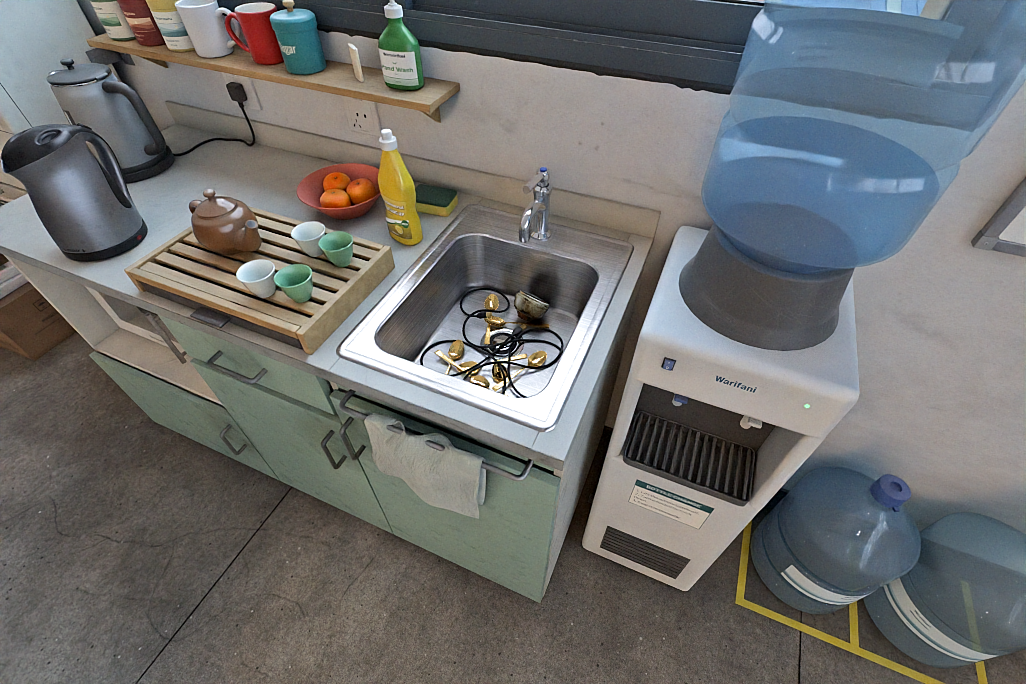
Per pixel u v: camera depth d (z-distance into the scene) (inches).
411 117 42.14
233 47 43.56
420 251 38.84
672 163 35.82
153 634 49.80
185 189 45.06
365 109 43.07
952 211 30.80
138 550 55.45
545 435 27.40
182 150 50.24
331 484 49.43
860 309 37.67
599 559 55.00
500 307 42.47
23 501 59.33
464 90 38.47
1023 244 29.94
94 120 42.17
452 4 36.33
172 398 51.42
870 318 37.85
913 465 46.12
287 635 49.79
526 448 26.97
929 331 36.67
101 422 67.03
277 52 40.11
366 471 42.17
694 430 39.88
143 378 51.00
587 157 38.16
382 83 37.92
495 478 32.41
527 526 35.93
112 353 52.29
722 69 30.62
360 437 37.21
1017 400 37.60
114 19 43.41
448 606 51.68
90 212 35.71
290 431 43.06
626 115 34.80
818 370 27.14
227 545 55.87
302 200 39.90
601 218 40.86
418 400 29.00
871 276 35.61
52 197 34.28
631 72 32.78
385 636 49.77
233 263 34.90
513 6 34.76
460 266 41.65
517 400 28.92
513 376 36.63
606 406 52.05
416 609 51.47
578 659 48.49
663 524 43.68
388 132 33.52
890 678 47.53
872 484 41.89
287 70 39.35
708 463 38.65
